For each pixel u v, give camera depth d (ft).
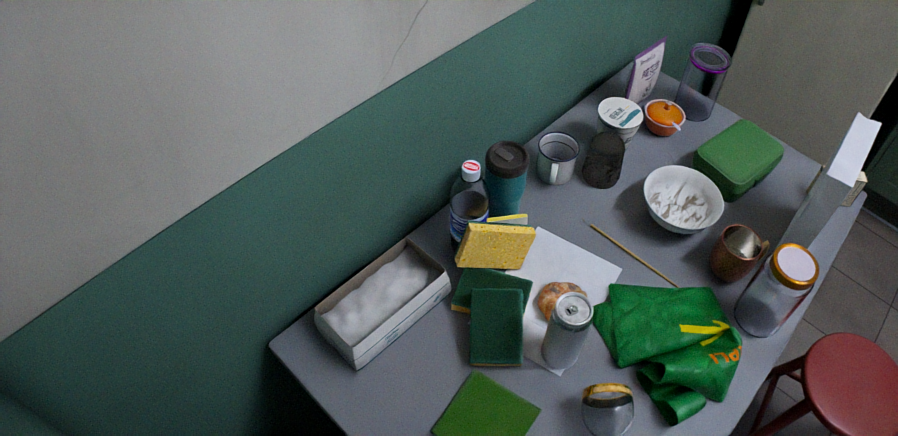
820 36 5.861
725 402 3.126
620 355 3.257
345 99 2.826
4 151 1.707
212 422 3.476
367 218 3.520
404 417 3.122
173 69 2.046
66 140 1.864
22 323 2.086
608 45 4.673
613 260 3.778
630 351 3.246
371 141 3.144
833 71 5.956
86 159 1.964
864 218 7.020
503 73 3.736
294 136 2.710
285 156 2.728
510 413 3.107
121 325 2.500
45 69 1.679
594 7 4.140
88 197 2.050
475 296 3.396
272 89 2.456
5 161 1.727
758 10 6.263
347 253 3.568
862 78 5.735
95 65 1.806
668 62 6.028
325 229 3.272
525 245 3.599
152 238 2.388
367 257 3.763
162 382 2.921
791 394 5.531
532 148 4.438
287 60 2.428
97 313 2.357
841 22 5.596
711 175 4.052
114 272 2.319
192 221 2.509
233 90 2.306
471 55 3.372
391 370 3.303
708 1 5.968
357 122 2.975
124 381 2.698
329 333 3.268
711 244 3.849
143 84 1.985
